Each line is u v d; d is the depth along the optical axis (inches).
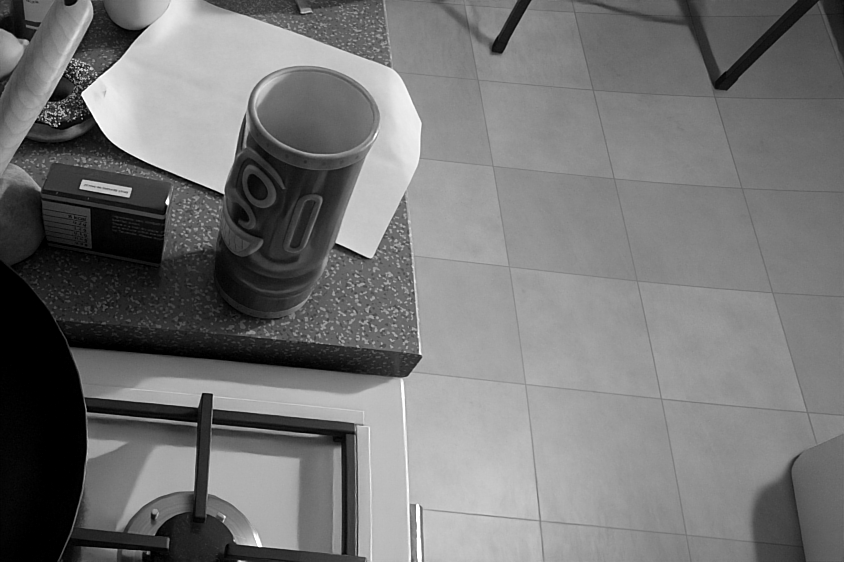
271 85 16.12
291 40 25.04
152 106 24.26
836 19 69.58
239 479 20.38
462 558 53.12
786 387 55.83
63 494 15.76
